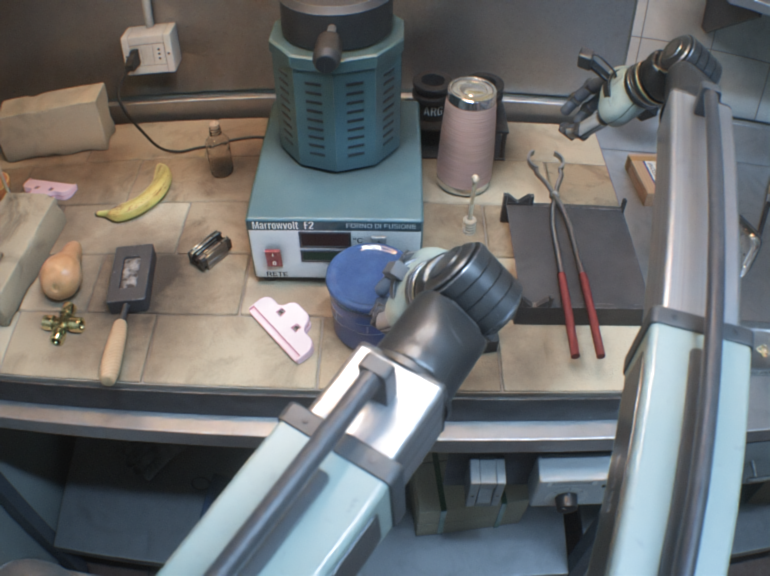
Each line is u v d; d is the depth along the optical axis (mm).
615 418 925
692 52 676
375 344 902
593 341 877
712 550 391
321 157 936
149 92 1256
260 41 1179
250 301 975
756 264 1124
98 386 893
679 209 551
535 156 1191
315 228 909
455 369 495
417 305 517
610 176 1180
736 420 439
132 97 1270
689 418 440
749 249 1044
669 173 577
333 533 403
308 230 911
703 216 546
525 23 1141
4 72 1186
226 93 1272
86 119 1148
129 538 1451
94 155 1202
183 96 1274
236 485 423
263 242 929
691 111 618
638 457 431
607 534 433
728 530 397
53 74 1206
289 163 971
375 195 927
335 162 935
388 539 1471
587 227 1022
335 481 423
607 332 943
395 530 1485
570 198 1121
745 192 1253
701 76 653
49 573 983
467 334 510
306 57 820
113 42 1163
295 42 829
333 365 908
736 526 1455
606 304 925
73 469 1556
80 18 1114
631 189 1241
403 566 1431
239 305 974
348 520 408
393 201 920
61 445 1651
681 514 404
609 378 894
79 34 1141
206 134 1231
